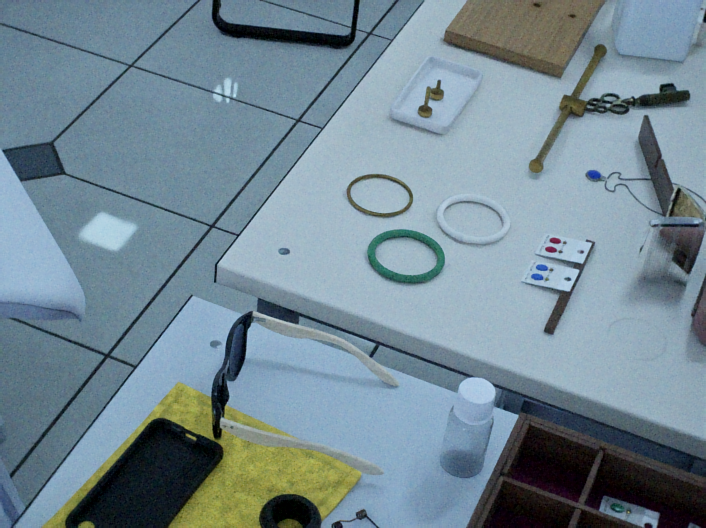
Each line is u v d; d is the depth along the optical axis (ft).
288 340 4.522
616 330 4.710
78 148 9.761
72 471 4.038
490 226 5.047
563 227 5.085
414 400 4.384
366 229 4.967
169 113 10.163
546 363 4.562
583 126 5.566
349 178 5.170
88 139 9.847
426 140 5.390
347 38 10.974
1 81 10.258
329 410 4.317
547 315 4.731
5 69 10.374
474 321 4.674
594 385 4.509
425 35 5.940
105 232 9.142
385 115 5.484
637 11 5.847
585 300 4.806
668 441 4.438
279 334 4.538
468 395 4.007
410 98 5.568
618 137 5.535
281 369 4.425
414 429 4.294
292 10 11.354
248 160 9.847
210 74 10.574
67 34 10.791
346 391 4.383
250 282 4.743
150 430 4.148
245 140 10.013
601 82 5.814
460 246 4.950
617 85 5.810
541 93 5.707
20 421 7.886
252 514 3.972
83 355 8.314
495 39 5.860
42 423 7.892
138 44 10.780
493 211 5.112
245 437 4.032
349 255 4.856
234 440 4.169
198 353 4.439
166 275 8.899
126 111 10.131
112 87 10.332
